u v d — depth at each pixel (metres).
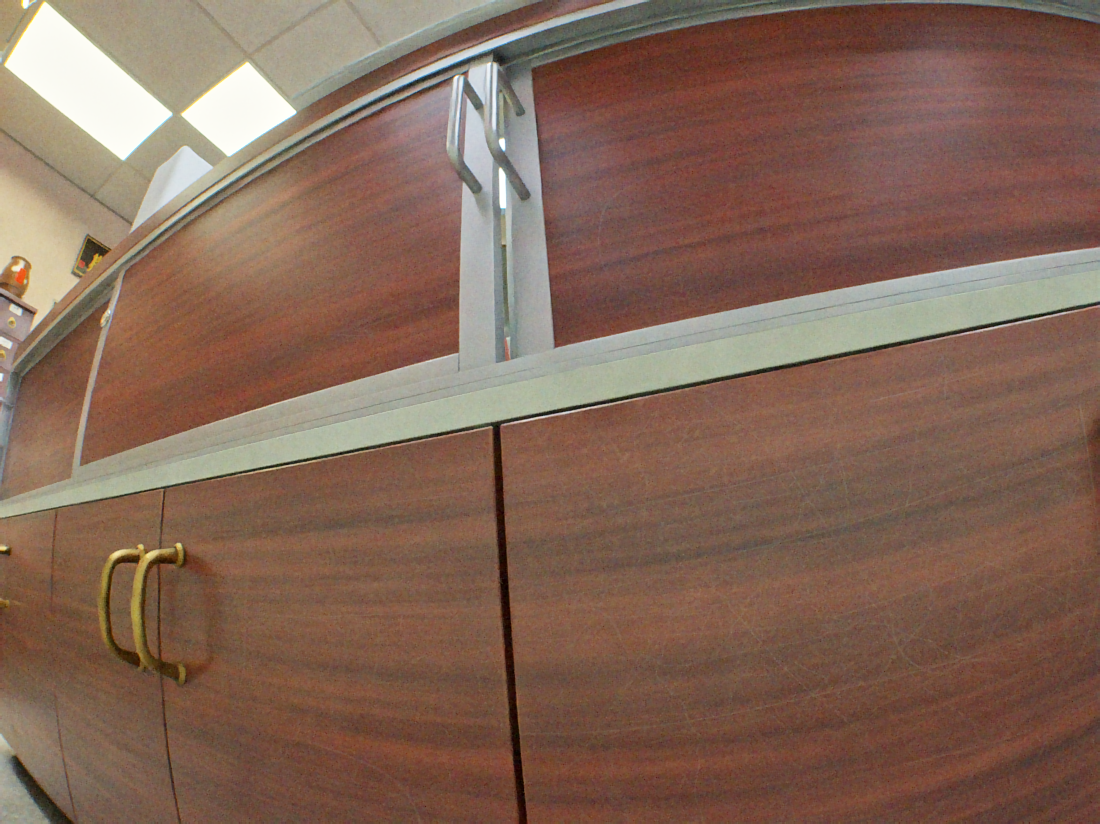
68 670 0.393
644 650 0.231
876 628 0.198
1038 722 0.147
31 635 0.454
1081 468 0.175
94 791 0.329
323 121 0.485
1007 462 0.195
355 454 0.321
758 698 0.206
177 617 0.340
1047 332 0.201
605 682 0.232
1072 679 0.145
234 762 0.283
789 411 0.243
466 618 0.265
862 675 0.193
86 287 0.656
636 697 0.225
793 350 0.252
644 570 0.244
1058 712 0.143
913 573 0.199
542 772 0.225
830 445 0.231
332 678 0.279
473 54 0.431
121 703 0.342
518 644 0.252
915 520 0.206
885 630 0.196
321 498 0.321
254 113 2.375
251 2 1.745
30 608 0.469
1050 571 0.170
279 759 0.272
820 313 0.254
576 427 0.278
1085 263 0.199
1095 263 0.196
